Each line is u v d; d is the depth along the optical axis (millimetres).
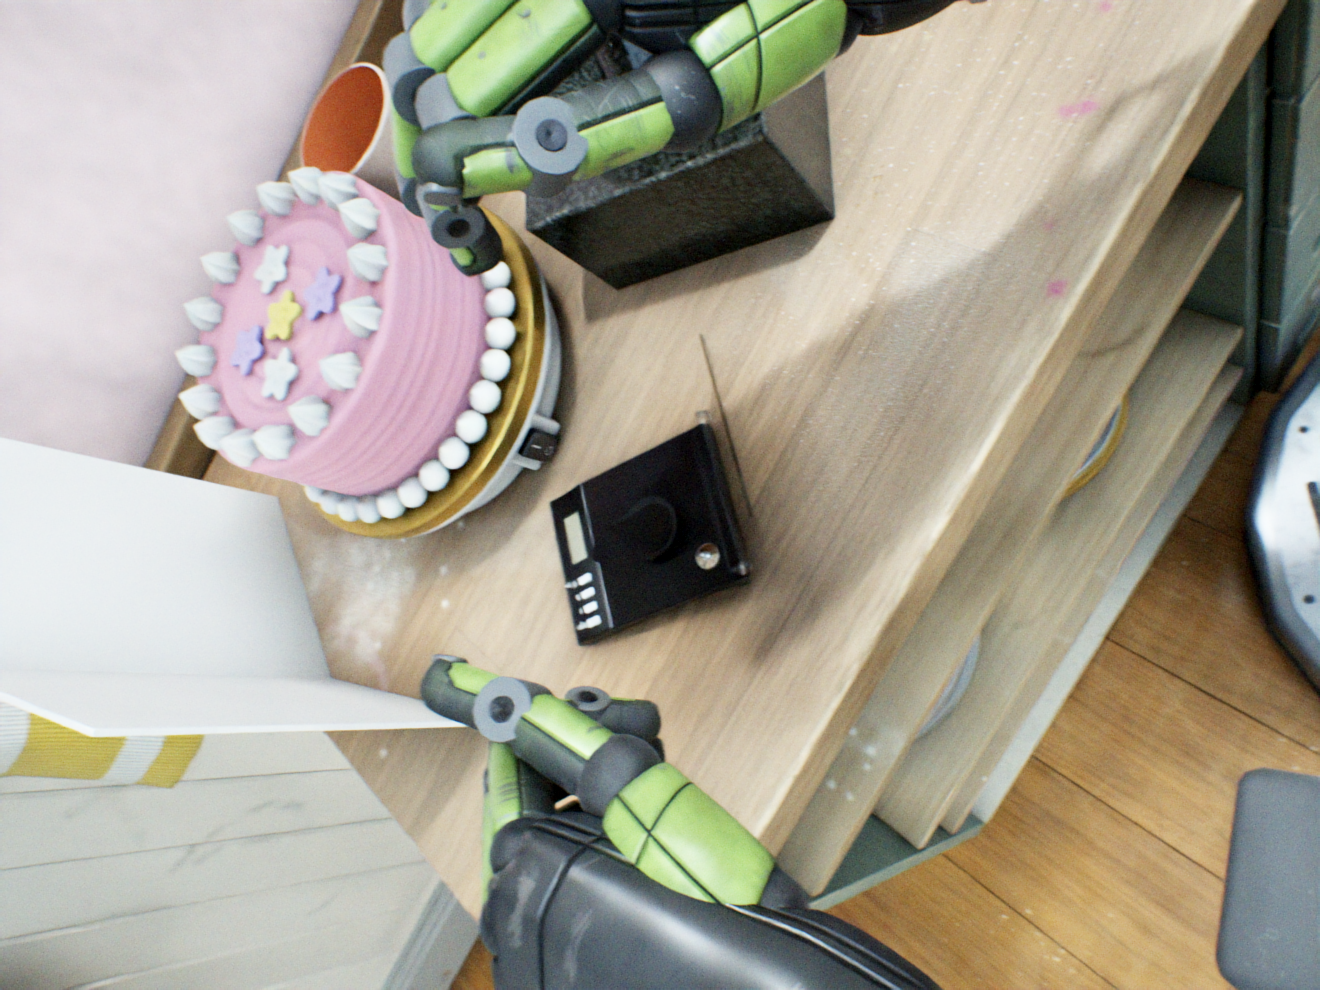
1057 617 841
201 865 1062
